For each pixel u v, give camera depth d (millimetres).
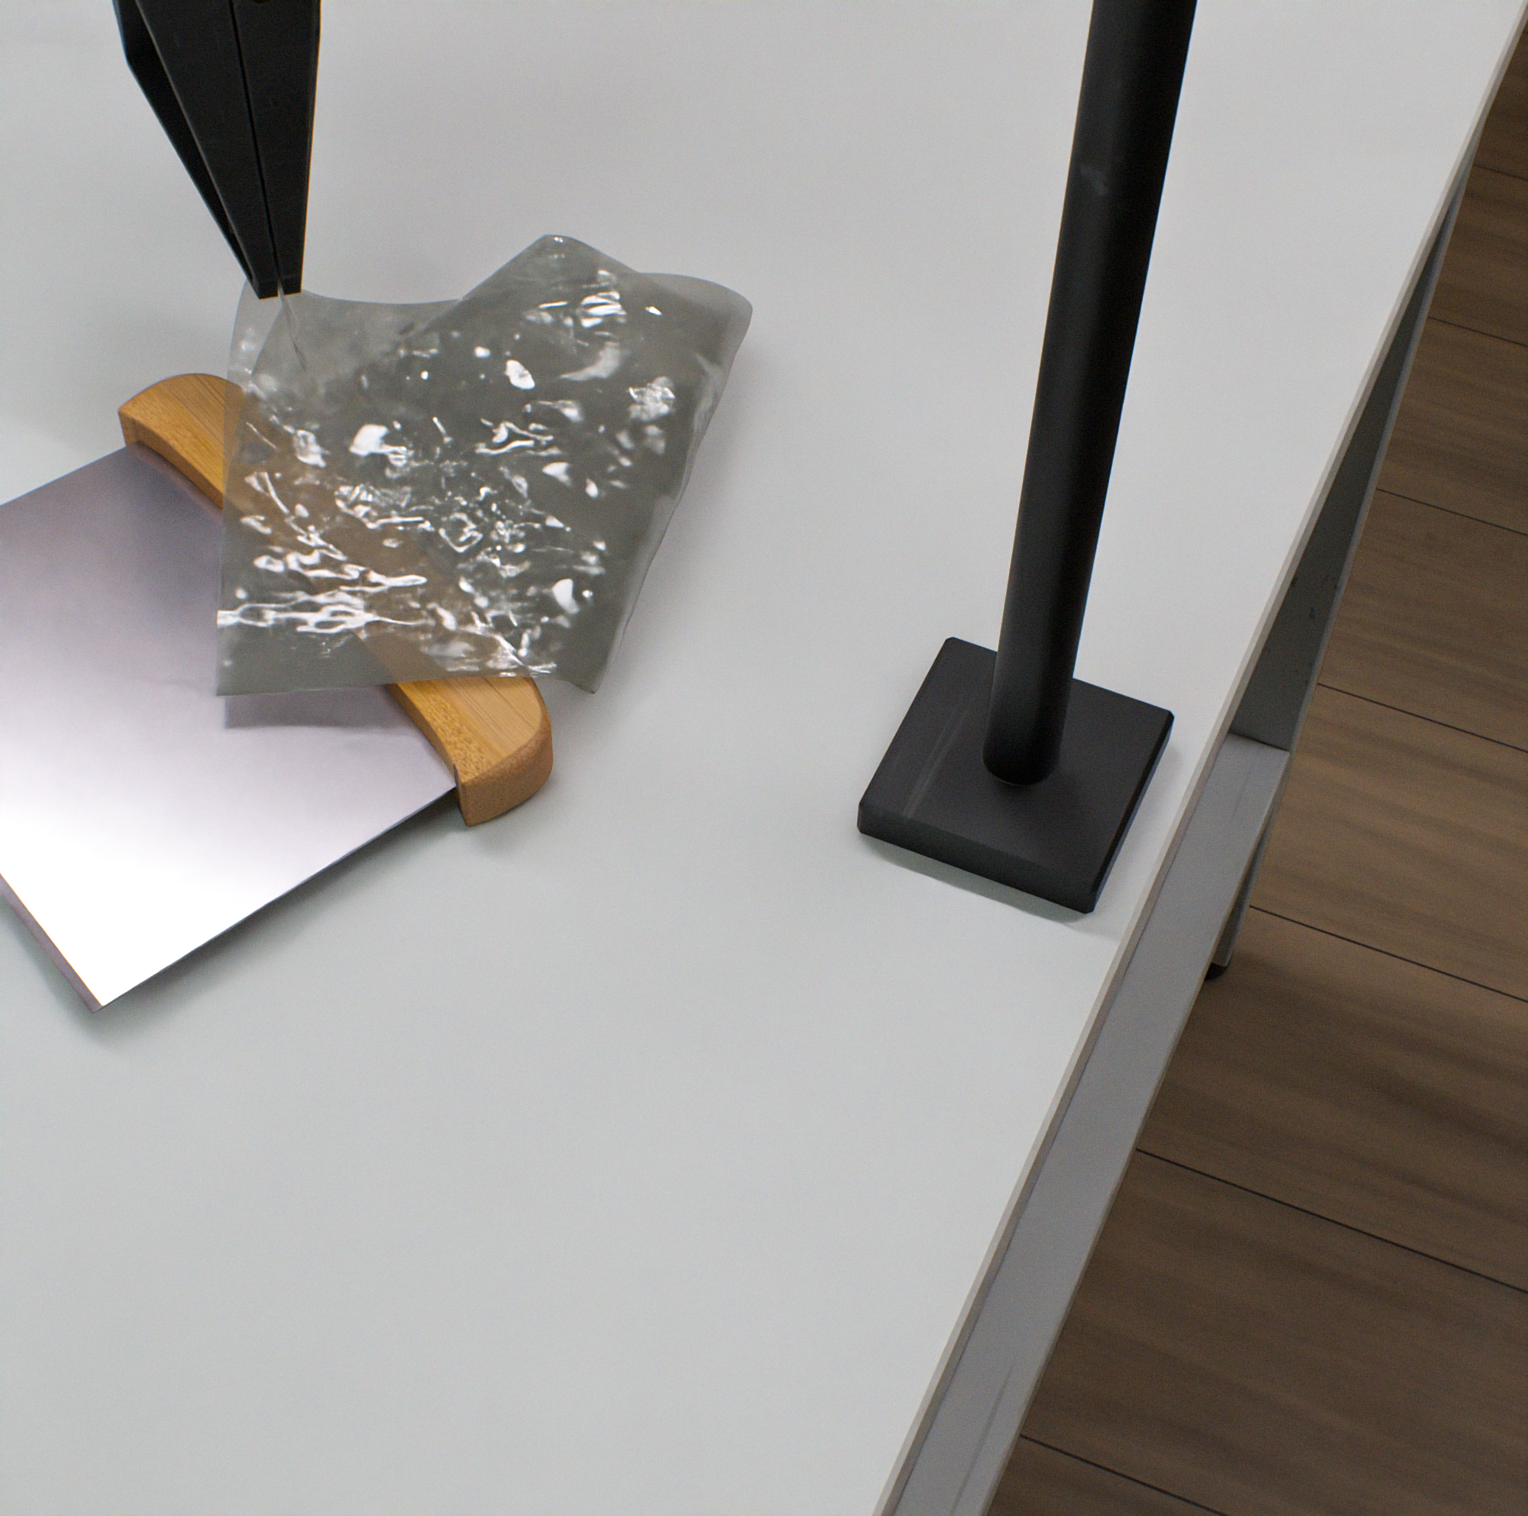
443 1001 589
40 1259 547
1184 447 703
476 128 779
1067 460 529
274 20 626
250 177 641
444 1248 551
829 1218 558
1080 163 473
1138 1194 1376
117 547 659
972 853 607
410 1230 553
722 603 664
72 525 663
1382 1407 1305
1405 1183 1384
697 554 675
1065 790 615
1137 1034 1182
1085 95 463
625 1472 521
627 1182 562
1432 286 1056
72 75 791
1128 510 688
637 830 620
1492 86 808
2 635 640
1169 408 712
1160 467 698
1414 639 1621
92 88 787
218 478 664
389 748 621
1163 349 727
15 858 599
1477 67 810
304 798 612
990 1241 555
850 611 664
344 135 776
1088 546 552
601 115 784
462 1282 546
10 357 714
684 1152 567
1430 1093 1419
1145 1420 1298
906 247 750
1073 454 527
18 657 636
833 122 785
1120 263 487
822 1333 541
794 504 686
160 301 729
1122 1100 1160
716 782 629
